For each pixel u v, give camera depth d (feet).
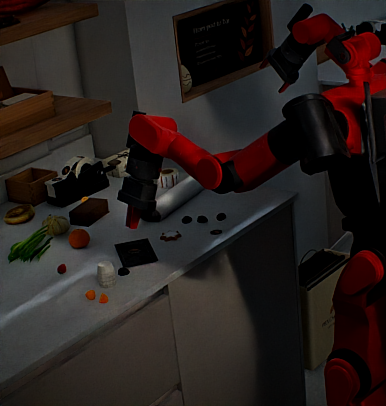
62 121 8.656
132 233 8.378
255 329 8.735
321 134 6.010
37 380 6.494
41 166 9.877
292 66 8.590
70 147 10.275
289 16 11.970
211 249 7.872
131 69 9.731
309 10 8.258
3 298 7.381
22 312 7.112
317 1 14.697
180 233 8.259
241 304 8.468
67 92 10.156
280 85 12.044
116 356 7.153
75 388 6.824
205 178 6.709
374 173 6.374
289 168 12.541
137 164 7.253
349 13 15.602
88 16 8.696
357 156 6.363
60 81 10.042
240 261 8.340
